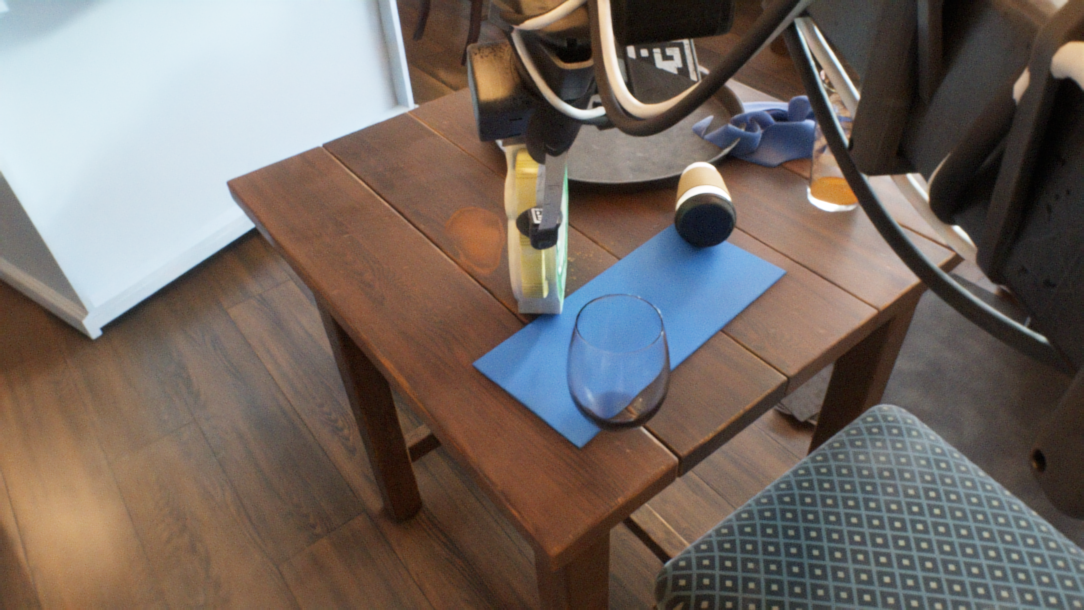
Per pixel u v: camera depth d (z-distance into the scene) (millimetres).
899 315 966
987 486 898
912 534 850
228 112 1969
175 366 1804
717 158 932
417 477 1534
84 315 1782
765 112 1000
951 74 140
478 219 905
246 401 1710
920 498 884
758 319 755
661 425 662
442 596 1343
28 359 1846
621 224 884
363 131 1078
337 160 1026
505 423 672
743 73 2793
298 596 1356
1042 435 108
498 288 809
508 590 1345
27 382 1788
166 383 1764
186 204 1960
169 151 1869
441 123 1085
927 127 150
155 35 1739
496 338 753
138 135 1788
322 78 2188
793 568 828
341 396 1707
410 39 3174
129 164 1795
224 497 1521
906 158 164
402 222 908
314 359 1798
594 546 742
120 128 1747
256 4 1927
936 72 144
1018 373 1656
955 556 829
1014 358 1689
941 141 145
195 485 1546
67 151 1666
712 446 665
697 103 217
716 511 1443
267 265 2077
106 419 1690
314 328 1879
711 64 2861
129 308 1970
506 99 407
